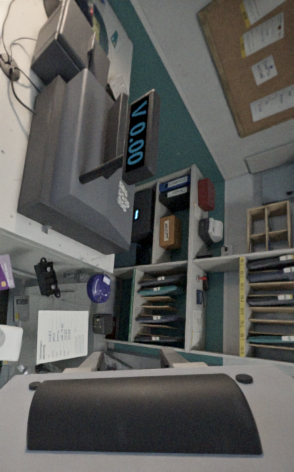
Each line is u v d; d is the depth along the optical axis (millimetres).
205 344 1875
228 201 1964
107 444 70
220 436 65
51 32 653
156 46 1146
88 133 604
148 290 1963
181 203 2082
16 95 652
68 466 66
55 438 73
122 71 1068
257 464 59
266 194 1737
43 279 677
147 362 3032
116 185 706
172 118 1508
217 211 2006
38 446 74
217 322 1848
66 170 578
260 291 1705
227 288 1848
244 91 1293
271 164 1763
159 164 1916
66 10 632
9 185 644
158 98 470
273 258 1511
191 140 1656
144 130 457
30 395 110
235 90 1293
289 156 1674
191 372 113
